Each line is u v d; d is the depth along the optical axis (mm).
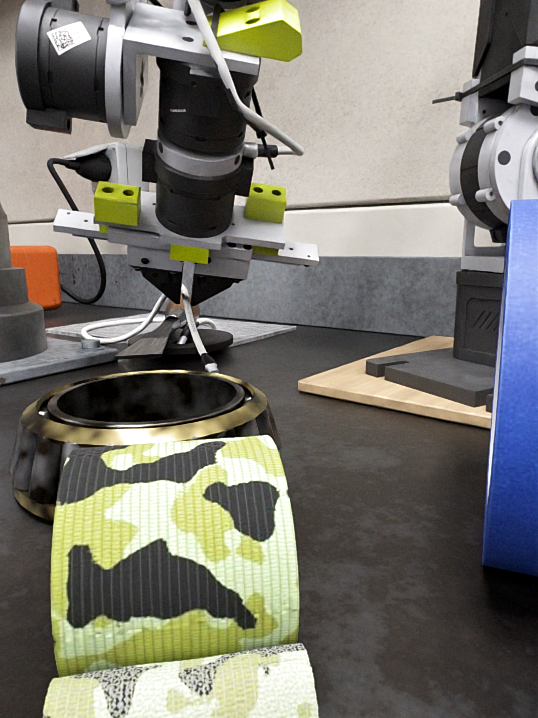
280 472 124
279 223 419
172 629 110
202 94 301
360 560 181
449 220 593
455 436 297
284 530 116
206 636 112
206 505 116
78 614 106
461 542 191
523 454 126
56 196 1005
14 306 450
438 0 562
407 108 599
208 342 501
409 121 600
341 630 148
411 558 182
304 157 685
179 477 121
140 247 404
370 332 647
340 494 229
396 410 341
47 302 799
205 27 286
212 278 434
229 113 323
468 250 413
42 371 433
